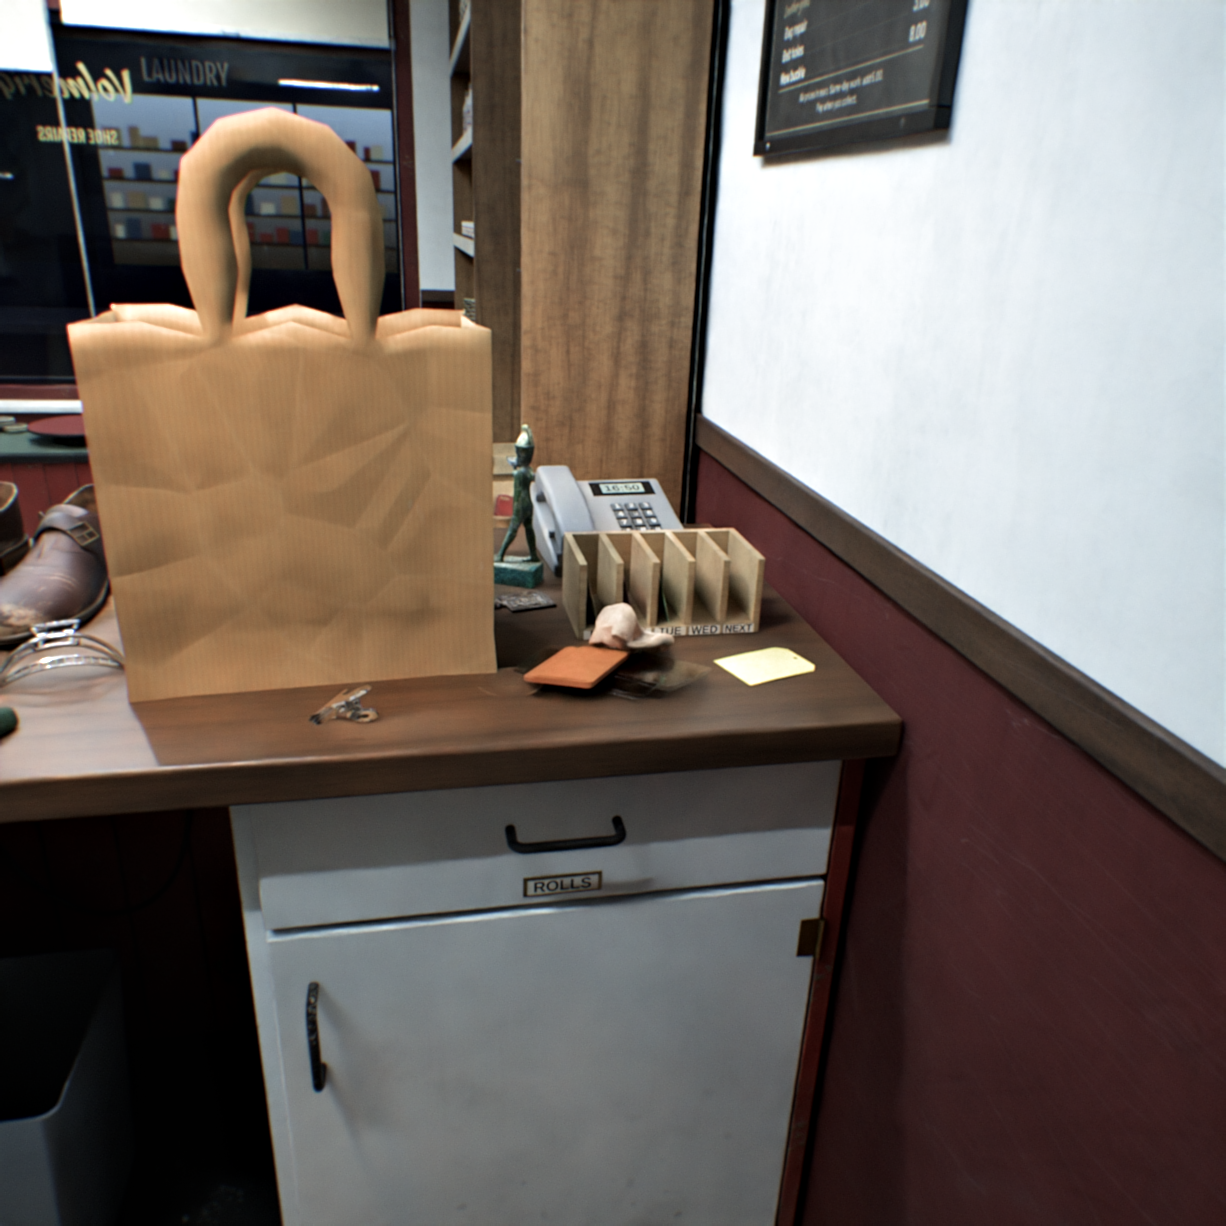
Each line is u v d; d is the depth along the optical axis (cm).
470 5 205.0
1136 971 61.1
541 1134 104.4
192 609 85.0
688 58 127.5
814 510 104.5
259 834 83.9
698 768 85.8
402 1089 98.1
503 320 230.3
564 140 128.2
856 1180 103.6
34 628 88.0
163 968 147.1
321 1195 101.3
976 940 78.9
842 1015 105.5
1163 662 57.9
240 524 83.3
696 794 91.7
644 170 131.6
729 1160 112.1
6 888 137.0
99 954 123.3
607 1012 99.7
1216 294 53.0
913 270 84.5
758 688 93.1
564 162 129.2
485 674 93.5
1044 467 68.0
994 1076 77.1
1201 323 54.1
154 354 76.8
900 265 86.7
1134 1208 62.1
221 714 84.2
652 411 144.5
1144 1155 61.0
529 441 111.6
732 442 130.4
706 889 97.4
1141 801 60.1
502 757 81.3
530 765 82.2
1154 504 58.1
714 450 138.3
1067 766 66.8
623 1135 107.0
